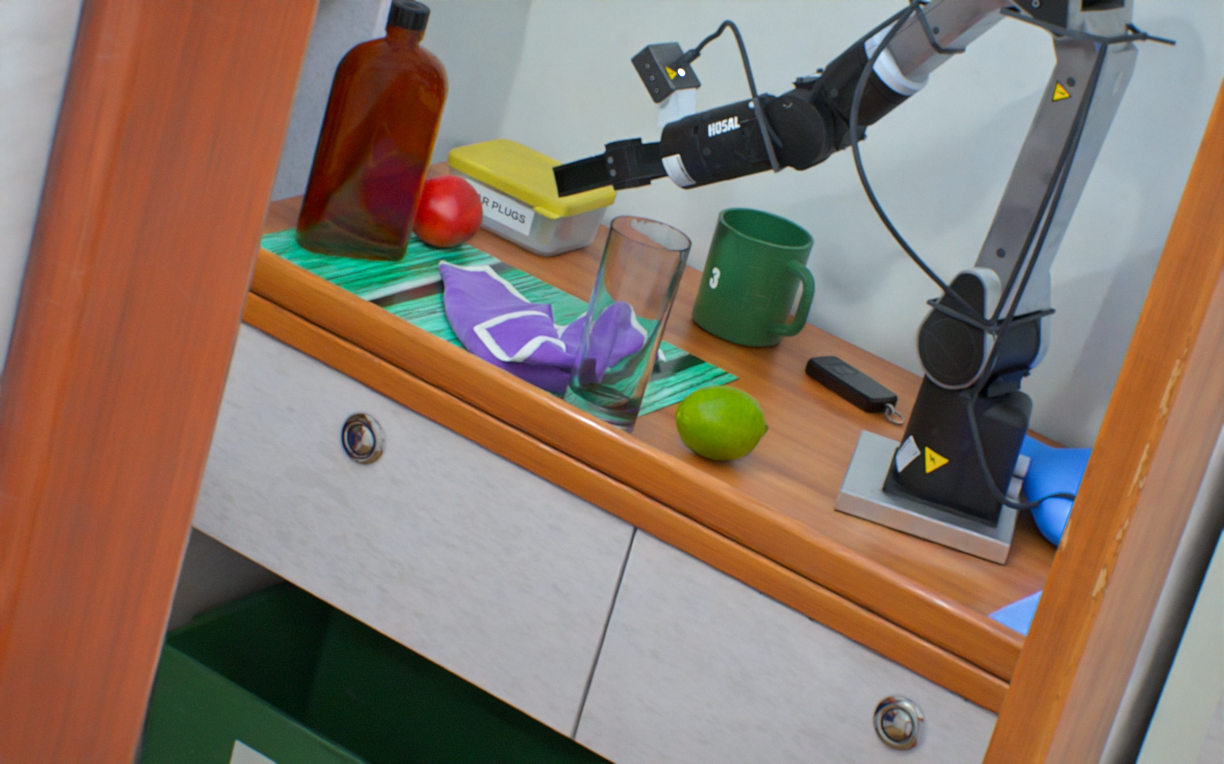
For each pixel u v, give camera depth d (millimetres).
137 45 533
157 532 599
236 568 2932
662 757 2447
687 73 2620
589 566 2450
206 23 546
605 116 2914
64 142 540
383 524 2542
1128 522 1356
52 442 560
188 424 593
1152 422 1340
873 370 2775
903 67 2468
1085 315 2710
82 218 542
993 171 2729
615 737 2466
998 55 2707
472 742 2975
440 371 2481
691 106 2620
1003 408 2472
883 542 2449
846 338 2830
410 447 2515
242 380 2588
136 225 553
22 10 524
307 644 3012
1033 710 1393
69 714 600
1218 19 2603
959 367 2444
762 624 2380
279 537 2598
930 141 2754
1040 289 2470
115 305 558
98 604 593
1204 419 1384
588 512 2441
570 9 2913
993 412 2471
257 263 2552
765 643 2382
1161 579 1432
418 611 2540
